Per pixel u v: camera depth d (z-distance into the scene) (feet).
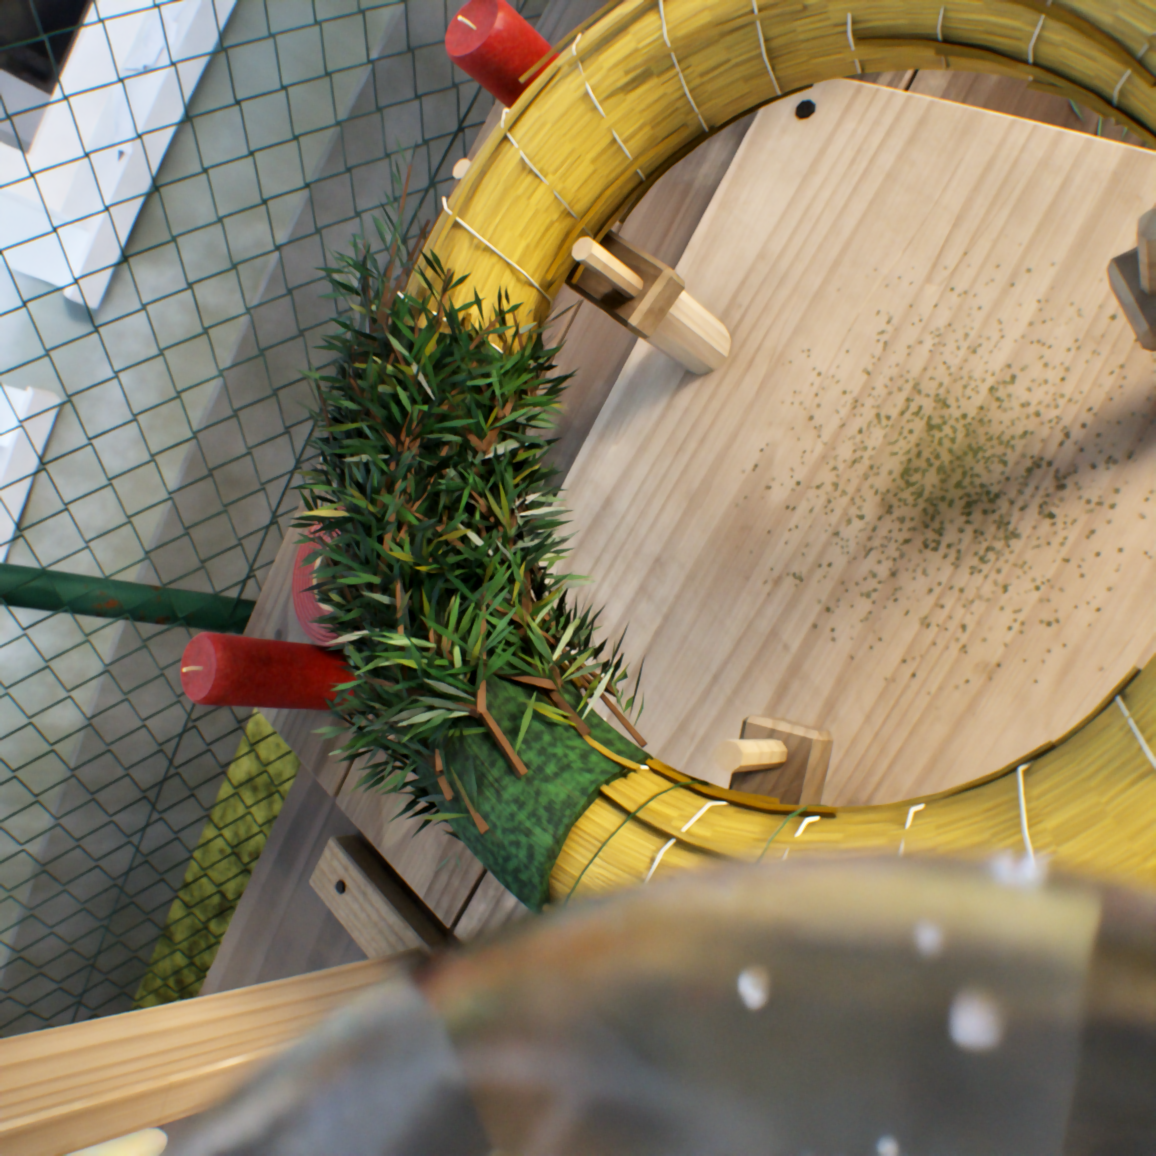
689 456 1.285
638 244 1.436
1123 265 0.670
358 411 0.888
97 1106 1.128
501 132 0.862
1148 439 0.939
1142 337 0.667
